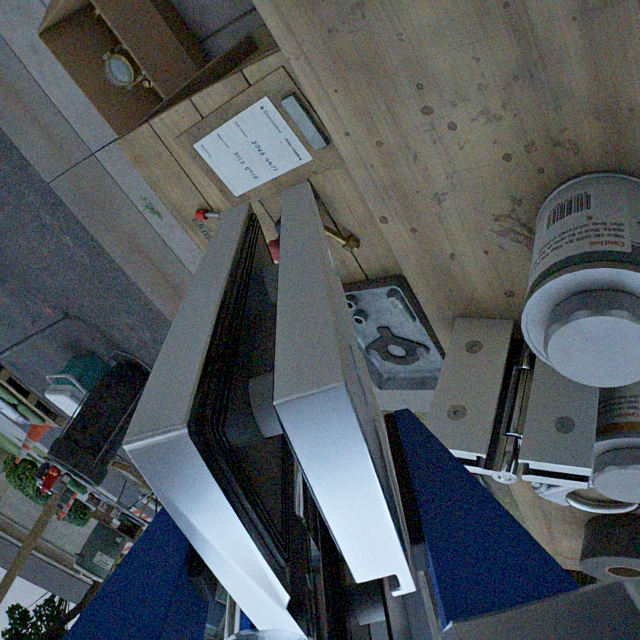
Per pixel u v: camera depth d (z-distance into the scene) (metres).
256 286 0.107
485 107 0.216
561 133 0.210
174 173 0.785
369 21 0.205
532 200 0.244
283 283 0.076
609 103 0.189
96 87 1.095
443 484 0.068
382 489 0.056
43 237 2.181
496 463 0.274
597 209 0.199
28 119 1.557
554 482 0.255
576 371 0.206
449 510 0.062
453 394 0.295
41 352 3.712
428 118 0.233
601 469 0.263
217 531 0.058
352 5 0.202
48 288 2.627
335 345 0.055
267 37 0.992
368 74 0.227
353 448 0.053
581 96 0.192
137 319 2.434
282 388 0.051
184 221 0.874
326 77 0.237
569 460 0.239
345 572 0.107
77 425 2.613
